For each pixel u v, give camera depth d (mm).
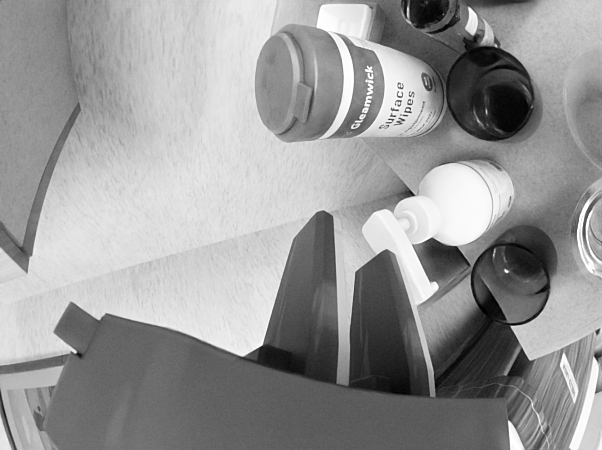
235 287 705
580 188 127
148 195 497
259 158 594
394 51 189
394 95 187
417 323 67
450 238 167
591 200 98
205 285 682
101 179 389
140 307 579
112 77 262
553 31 90
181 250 721
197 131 445
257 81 200
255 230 844
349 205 1036
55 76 154
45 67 122
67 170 319
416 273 119
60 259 445
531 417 196
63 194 345
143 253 633
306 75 147
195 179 541
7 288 337
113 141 350
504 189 167
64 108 199
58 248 419
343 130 199
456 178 155
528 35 116
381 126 214
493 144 201
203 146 482
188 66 328
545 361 304
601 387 355
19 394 219
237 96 428
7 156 87
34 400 247
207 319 623
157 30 247
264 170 637
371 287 87
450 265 985
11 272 96
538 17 95
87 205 407
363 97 173
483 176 154
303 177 740
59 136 194
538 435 173
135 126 358
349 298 776
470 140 224
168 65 307
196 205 609
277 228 880
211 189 594
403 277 83
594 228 118
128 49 243
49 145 168
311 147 651
